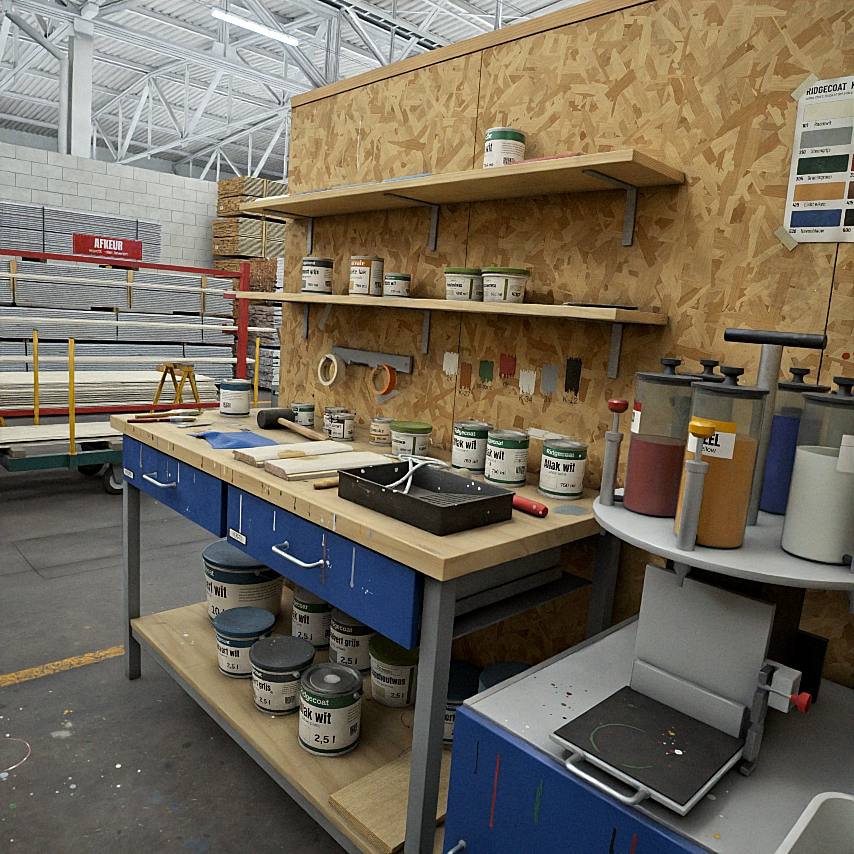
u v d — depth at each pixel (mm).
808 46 1217
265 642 1829
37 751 1838
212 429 2011
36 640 2440
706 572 1022
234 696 1818
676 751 931
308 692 1591
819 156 1217
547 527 1277
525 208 1712
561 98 1614
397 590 1175
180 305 9466
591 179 1448
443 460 1816
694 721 1010
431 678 1152
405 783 1490
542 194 1659
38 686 2152
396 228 2066
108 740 1918
